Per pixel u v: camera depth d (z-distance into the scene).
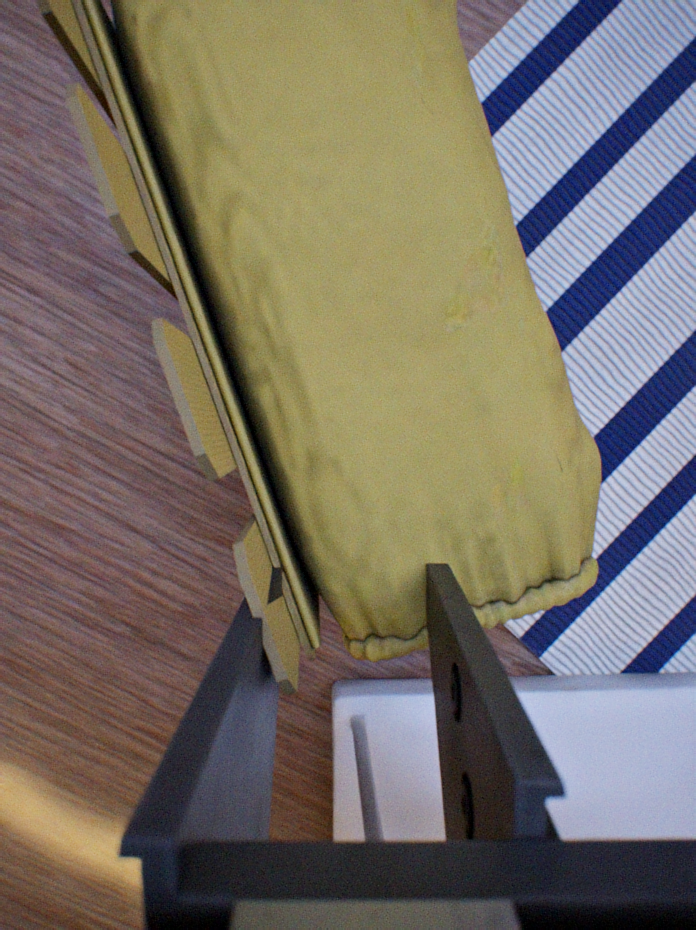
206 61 0.118
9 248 0.249
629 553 0.269
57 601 0.260
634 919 0.051
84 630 0.261
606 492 0.267
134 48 0.125
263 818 0.099
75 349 0.253
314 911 0.050
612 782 0.257
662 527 0.269
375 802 0.192
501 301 0.126
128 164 0.121
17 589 0.258
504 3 0.253
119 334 0.253
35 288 0.250
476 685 0.077
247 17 0.117
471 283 0.123
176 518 0.260
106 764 0.266
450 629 0.097
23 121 0.245
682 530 0.270
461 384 0.125
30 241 0.249
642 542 0.269
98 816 0.267
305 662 0.267
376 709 0.250
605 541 0.268
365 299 0.122
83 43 0.116
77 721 0.264
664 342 0.263
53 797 0.265
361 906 0.051
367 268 0.121
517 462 0.127
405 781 0.253
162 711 0.265
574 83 0.254
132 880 0.270
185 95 0.121
